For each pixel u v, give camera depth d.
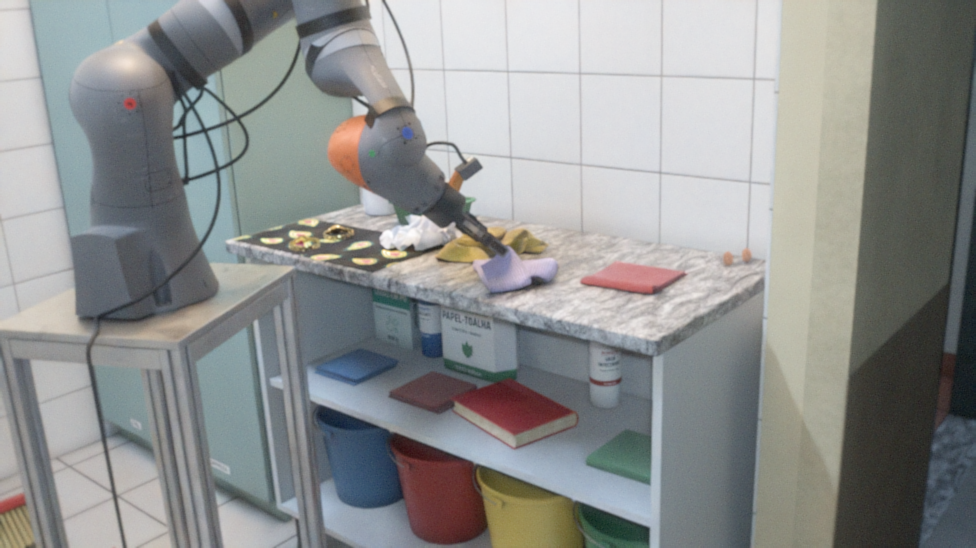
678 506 1.629
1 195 2.703
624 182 1.993
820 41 1.459
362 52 1.590
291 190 2.376
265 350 2.259
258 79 2.242
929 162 1.759
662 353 1.454
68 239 2.884
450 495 2.110
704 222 1.893
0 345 1.569
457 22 2.179
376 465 2.287
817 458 1.651
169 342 1.462
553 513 1.923
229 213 2.254
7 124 2.683
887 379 1.764
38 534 1.676
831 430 1.619
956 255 3.148
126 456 2.961
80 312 1.585
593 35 1.948
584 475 1.763
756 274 1.731
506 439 1.900
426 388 2.130
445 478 2.090
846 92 1.453
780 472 1.707
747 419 1.809
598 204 2.052
